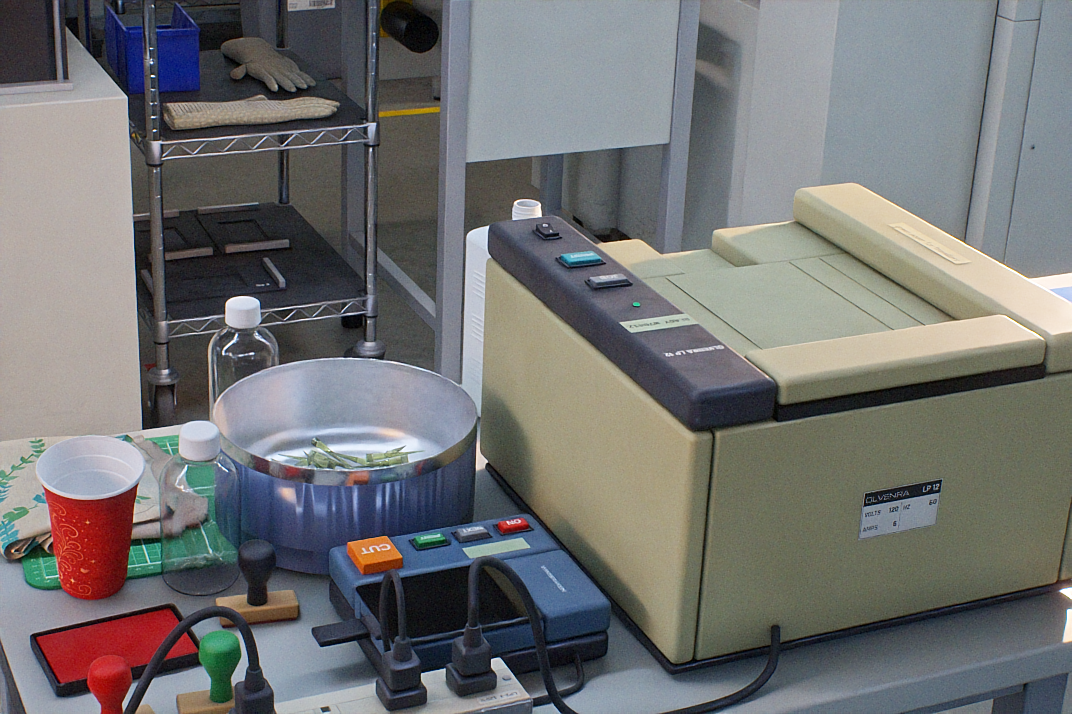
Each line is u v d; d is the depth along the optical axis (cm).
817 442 136.4
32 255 333.5
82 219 334.7
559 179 436.1
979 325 143.8
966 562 147.3
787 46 361.8
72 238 335.3
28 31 327.5
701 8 394.1
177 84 377.1
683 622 137.7
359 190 416.4
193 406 387.8
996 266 155.8
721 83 390.6
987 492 145.4
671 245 386.6
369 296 378.2
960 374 139.6
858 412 136.9
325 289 380.3
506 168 539.8
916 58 356.2
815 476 137.5
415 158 544.7
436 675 129.4
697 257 169.0
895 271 159.3
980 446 143.2
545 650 129.5
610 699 137.0
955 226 375.7
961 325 143.7
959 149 368.7
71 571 144.6
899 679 141.1
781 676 140.8
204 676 137.5
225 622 143.1
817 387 134.4
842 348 138.6
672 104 374.8
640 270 160.4
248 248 396.6
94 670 126.6
